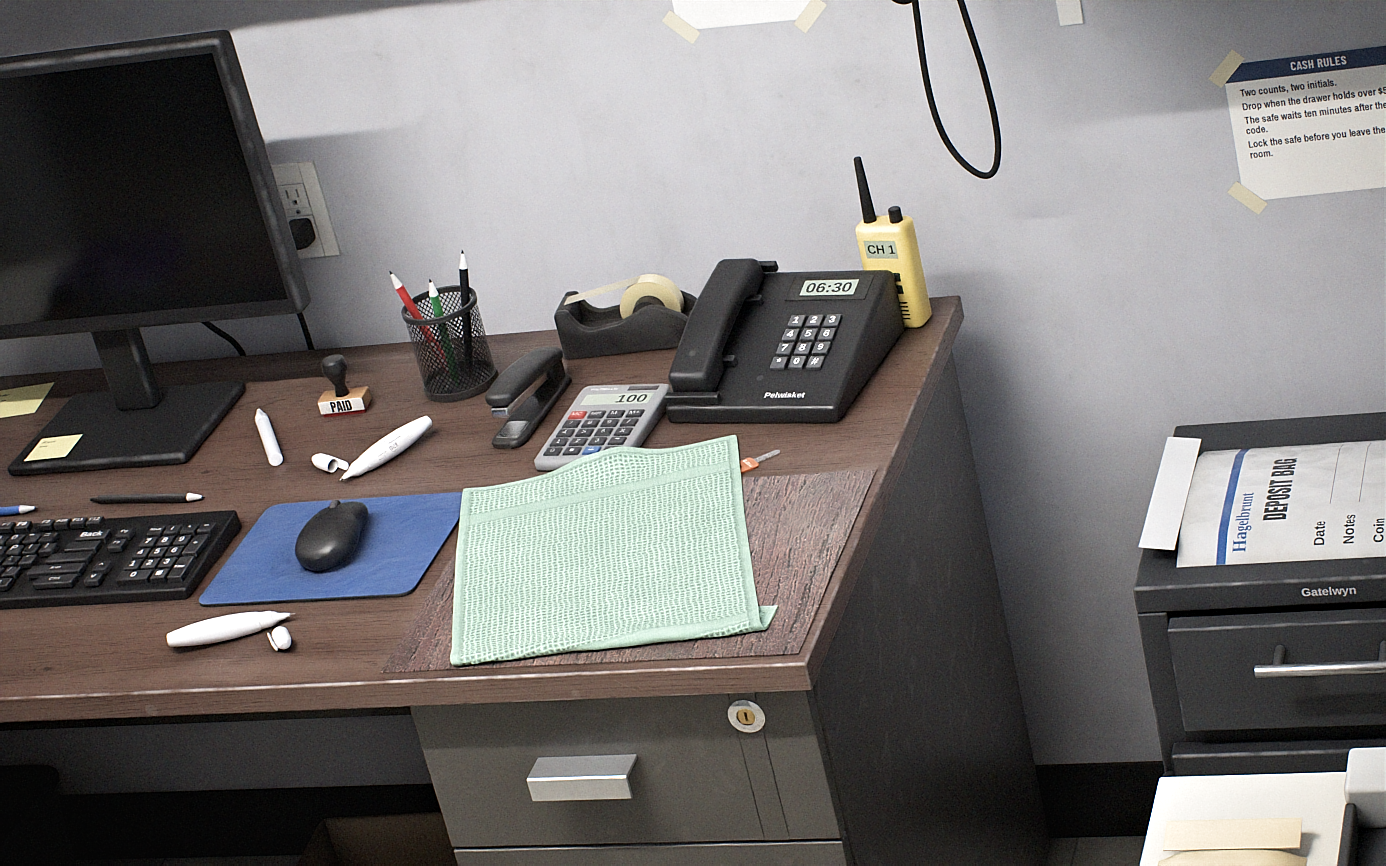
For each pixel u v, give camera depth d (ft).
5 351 11.674
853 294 9.864
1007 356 10.526
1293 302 10.137
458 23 10.450
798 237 10.512
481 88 10.552
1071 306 10.364
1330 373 10.230
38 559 9.790
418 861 11.479
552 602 8.863
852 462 9.271
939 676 9.793
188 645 9.100
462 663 8.648
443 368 10.262
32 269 10.418
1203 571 9.519
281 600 9.267
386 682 8.699
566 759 8.771
